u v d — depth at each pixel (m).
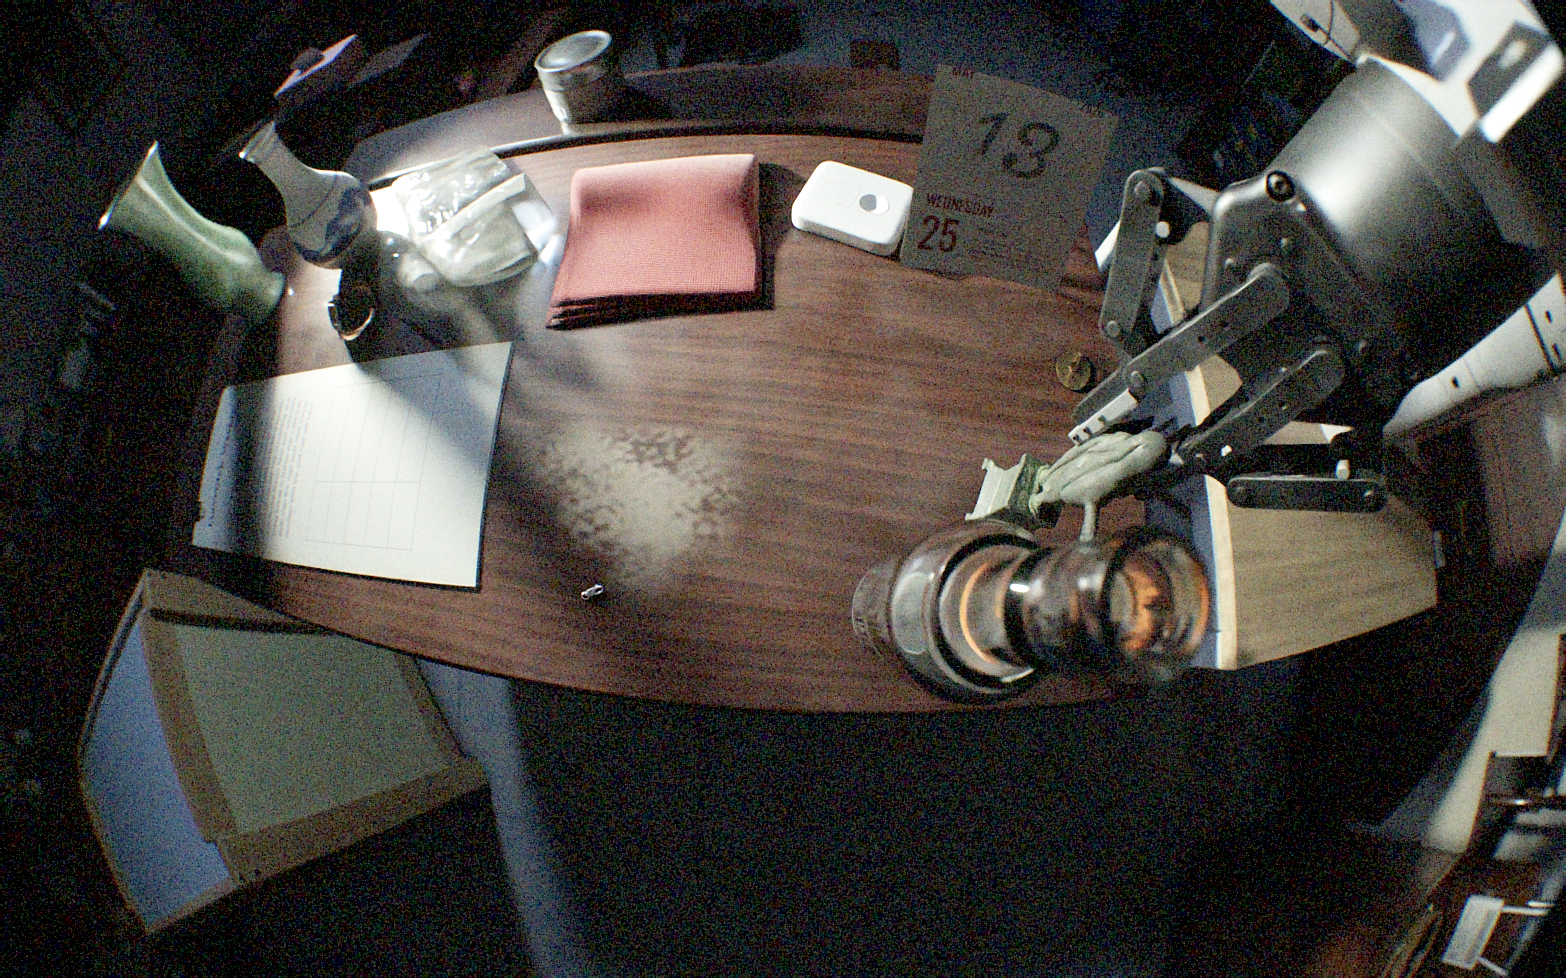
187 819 0.251
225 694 0.415
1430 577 0.274
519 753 0.952
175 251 0.201
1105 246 0.449
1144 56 1.335
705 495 0.296
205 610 0.442
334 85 0.497
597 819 0.918
